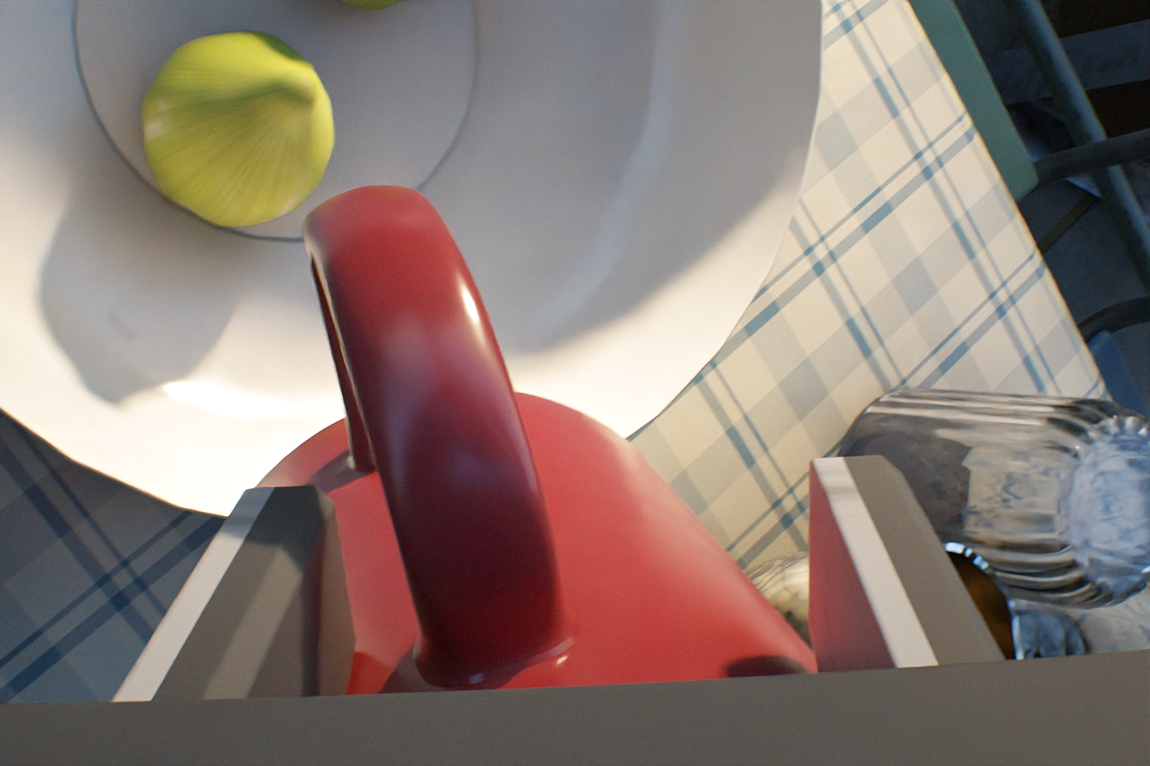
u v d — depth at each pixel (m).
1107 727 0.074
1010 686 0.078
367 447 0.190
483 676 0.136
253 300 0.380
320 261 0.146
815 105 0.385
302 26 0.391
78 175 0.359
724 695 0.079
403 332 0.134
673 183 0.411
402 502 0.131
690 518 0.193
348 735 0.078
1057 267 1.547
